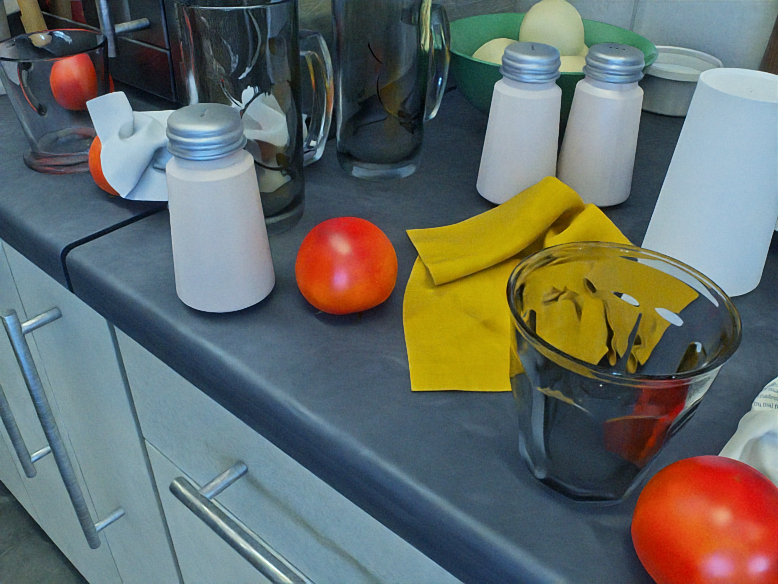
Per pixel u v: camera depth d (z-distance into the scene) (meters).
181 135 0.339
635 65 0.451
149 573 0.760
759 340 0.381
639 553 0.251
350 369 0.357
